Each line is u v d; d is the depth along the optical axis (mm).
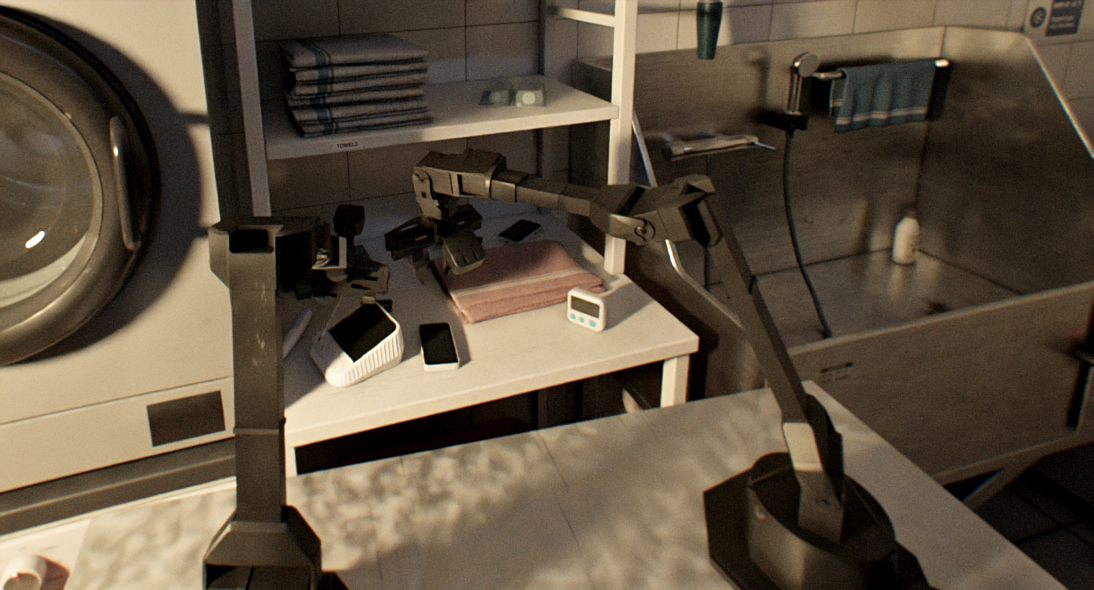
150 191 727
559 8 1360
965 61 1725
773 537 626
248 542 518
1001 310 1070
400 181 1448
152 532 720
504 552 678
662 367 1246
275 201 1379
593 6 1481
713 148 1553
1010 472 1344
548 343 1038
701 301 1112
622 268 1242
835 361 991
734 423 844
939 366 1061
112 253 712
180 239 778
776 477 668
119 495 816
